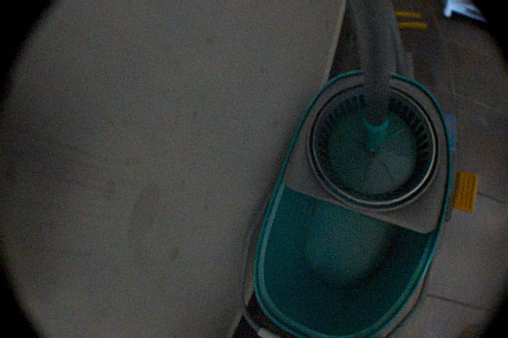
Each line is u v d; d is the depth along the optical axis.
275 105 0.314
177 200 0.205
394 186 0.231
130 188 0.154
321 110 0.288
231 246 0.320
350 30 0.558
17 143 0.052
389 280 0.241
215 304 0.327
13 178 0.052
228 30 0.186
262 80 0.267
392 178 0.233
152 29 0.118
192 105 0.187
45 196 0.082
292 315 0.246
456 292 0.225
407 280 0.175
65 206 0.099
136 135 0.146
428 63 0.373
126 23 0.096
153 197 0.178
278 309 0.251
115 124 0.126
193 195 0.224
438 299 0.251
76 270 0.108
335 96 0.279
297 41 0.313
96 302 0.125
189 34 0.150
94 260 0.127
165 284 0.212
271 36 0.250
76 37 0.067
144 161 0.160
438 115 0.179
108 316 0.137
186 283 0.247
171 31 0.134
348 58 0.542
